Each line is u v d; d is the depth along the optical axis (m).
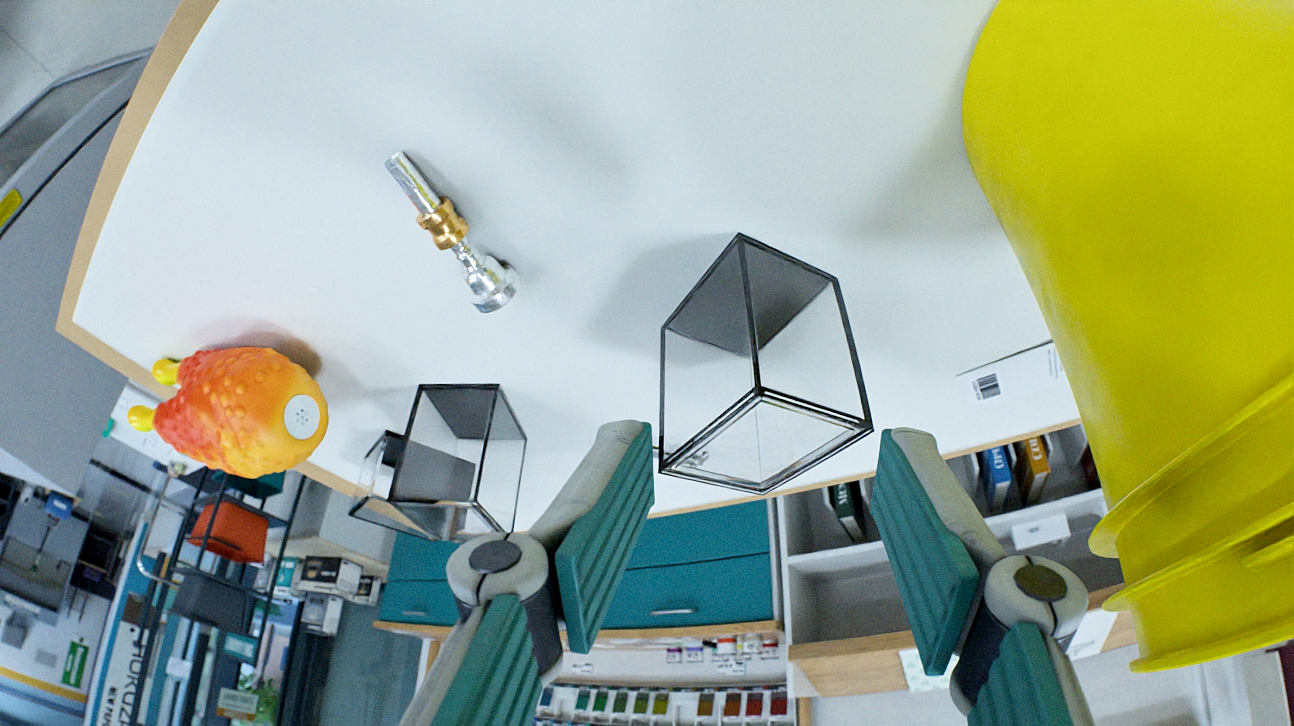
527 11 0.158
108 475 3.558
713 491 0.499
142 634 3.370
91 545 6.339
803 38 0.161
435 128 0.198
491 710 0.062
